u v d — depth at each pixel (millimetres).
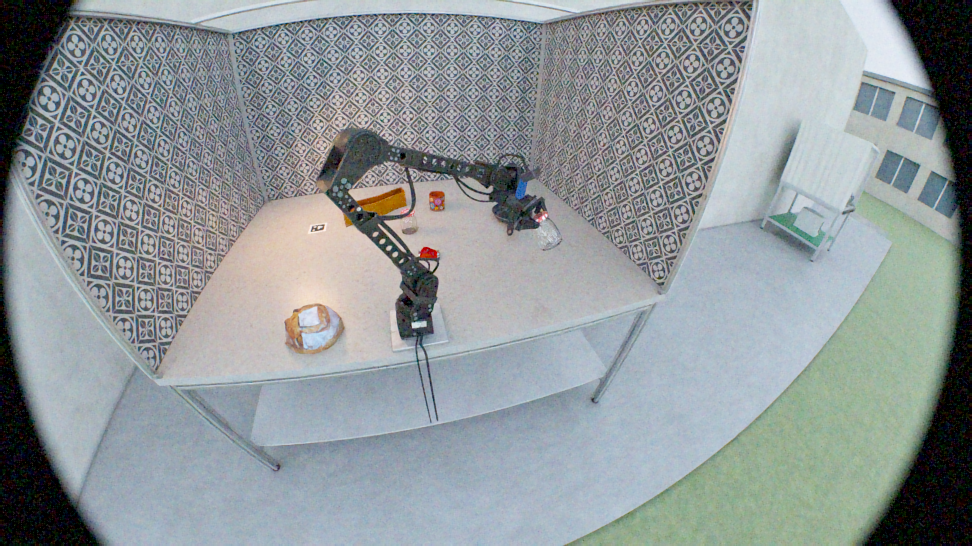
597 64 1150
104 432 867
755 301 2160
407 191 1696
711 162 746
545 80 1607
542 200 854
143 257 601
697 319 1998
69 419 664
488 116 1712
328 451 1179
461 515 1003
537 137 1840
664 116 883
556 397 1511
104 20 336
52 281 737
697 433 1258
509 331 848
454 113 1646
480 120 1713
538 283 1036
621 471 1146
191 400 660
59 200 312
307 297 919
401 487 1086
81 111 344
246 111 1267
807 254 2960
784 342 1730
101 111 409
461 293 979
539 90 1681
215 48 926
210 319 783
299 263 1075
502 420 1397
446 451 1248
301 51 1206
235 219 1203
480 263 1125
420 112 1588
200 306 825
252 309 846
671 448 1211
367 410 1176
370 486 1072
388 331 826
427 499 1052
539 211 864
